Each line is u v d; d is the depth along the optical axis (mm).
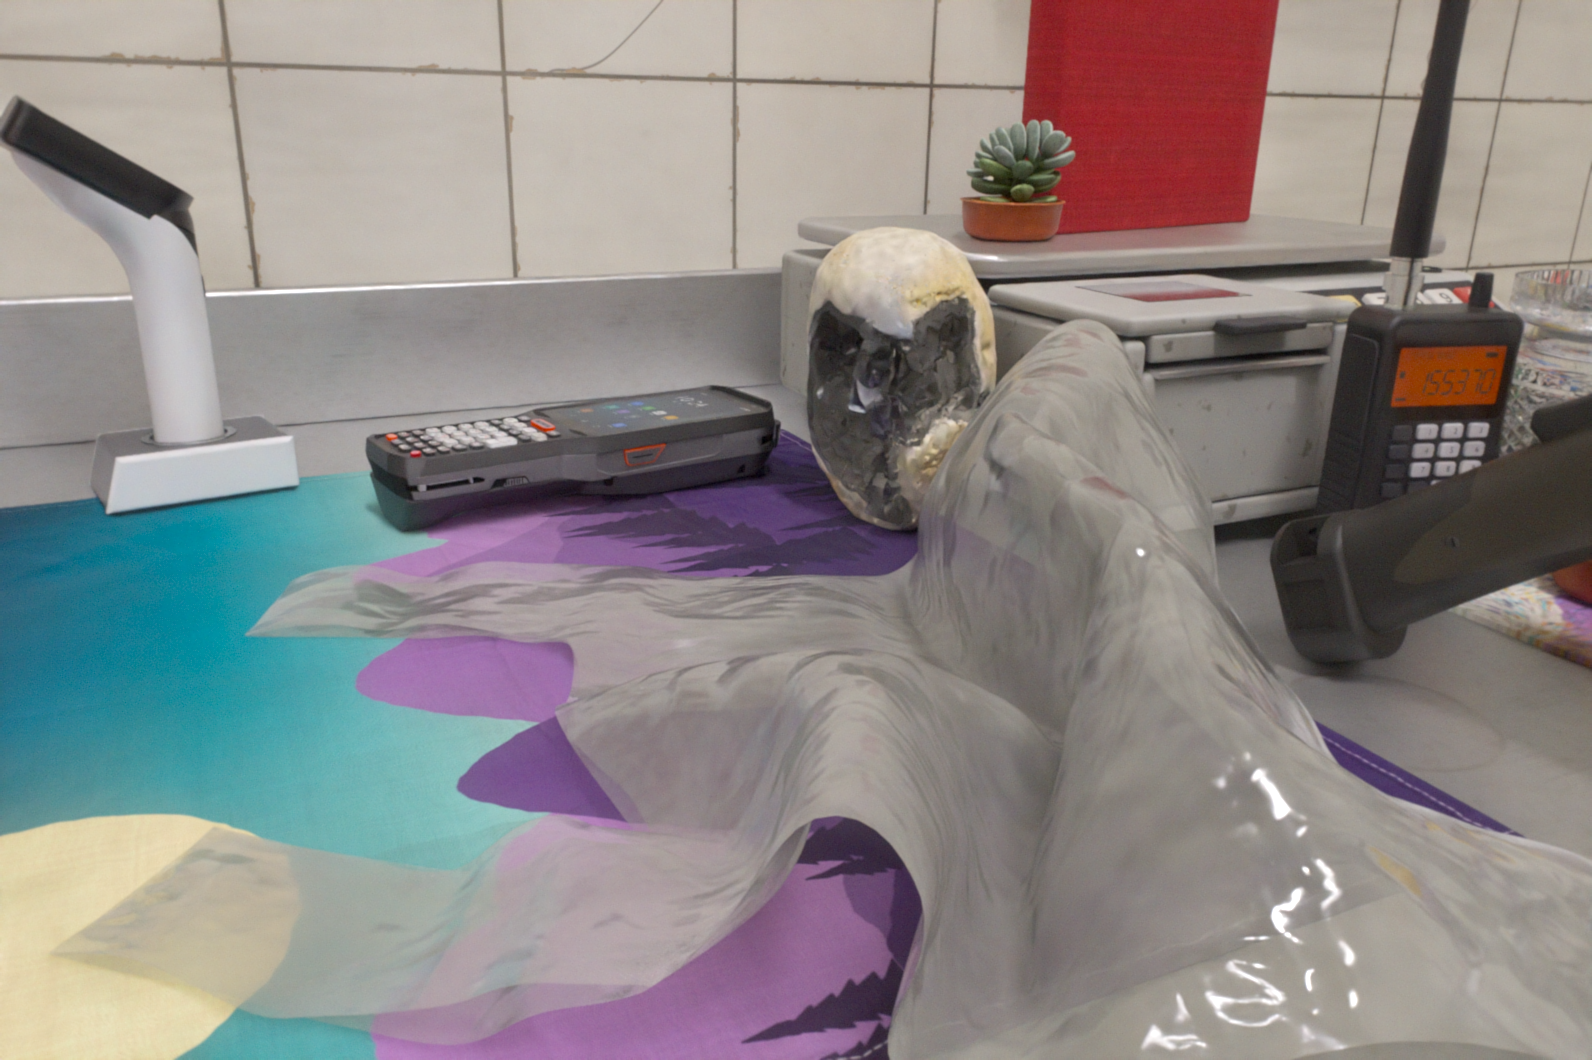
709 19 774
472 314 747
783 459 669
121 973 268
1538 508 360
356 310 717
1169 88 694
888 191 865
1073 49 639
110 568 496
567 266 781
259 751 360
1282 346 521
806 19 801
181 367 572
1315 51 994
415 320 733
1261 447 534
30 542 523
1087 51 646
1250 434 529
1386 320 467
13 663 412
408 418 743
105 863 306
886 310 500
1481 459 491
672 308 802
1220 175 745
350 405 732
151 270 554
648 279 789
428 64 711
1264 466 538
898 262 501
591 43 747
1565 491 354
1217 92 721
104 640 431
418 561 509
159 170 669
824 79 819
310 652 424
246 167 686
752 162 814
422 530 546
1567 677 427
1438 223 1117
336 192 710
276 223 701
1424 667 432
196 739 366
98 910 288
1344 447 492
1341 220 1063
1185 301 525
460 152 733
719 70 786
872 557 524
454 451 540
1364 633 406
